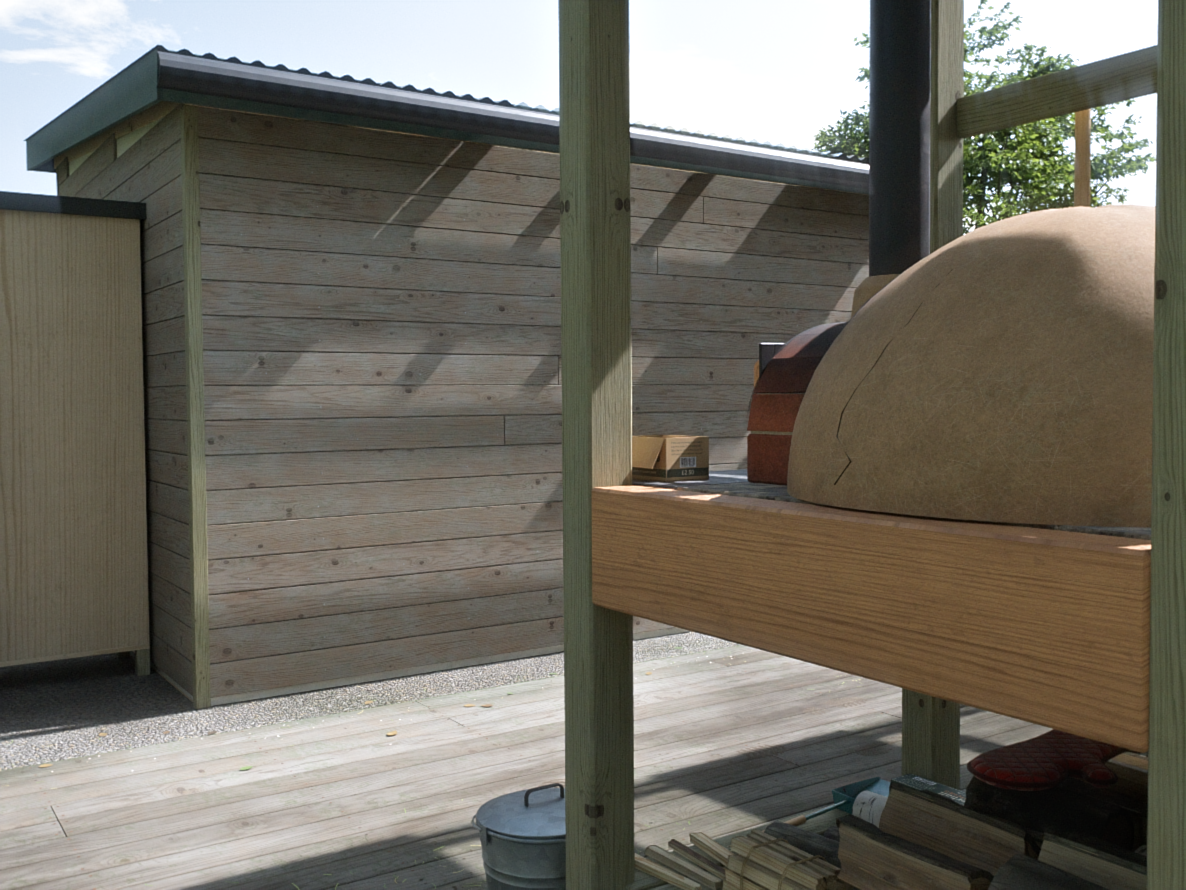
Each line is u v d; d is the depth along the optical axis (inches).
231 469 151.68
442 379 168.65
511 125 161.08
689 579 65.20
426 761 127.95
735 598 61.88
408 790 118.60
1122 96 80.60
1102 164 1436.40
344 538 160.79
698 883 76.32
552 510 180.01
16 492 158.53
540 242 177.38
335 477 159.81
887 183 73.82
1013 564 47.09
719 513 62.80
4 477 157.64
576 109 73.66
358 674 162.57
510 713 147.09
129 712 148.99
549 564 180.03
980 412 52.02
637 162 179.64
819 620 56.58
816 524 56.56
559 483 180.65
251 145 151.88
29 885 96.26
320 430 158.38
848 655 55.01
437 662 169.52
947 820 62.23
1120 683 43.28
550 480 179.70
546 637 180.09
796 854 71.12
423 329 166.68
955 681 49.73
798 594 57.78
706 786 119.14
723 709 148.21
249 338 152.50
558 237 179.18
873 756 128.60
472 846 103.71
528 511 177.55
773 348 76.12
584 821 75.32
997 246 58.13
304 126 155.82
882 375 57.17
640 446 77.31
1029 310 53.13
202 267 148.77
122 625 166.86
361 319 161.28
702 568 64.19
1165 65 41.14
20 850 103.55
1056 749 67.31
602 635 74.52
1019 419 50.95
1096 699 44.13
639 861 78.87
